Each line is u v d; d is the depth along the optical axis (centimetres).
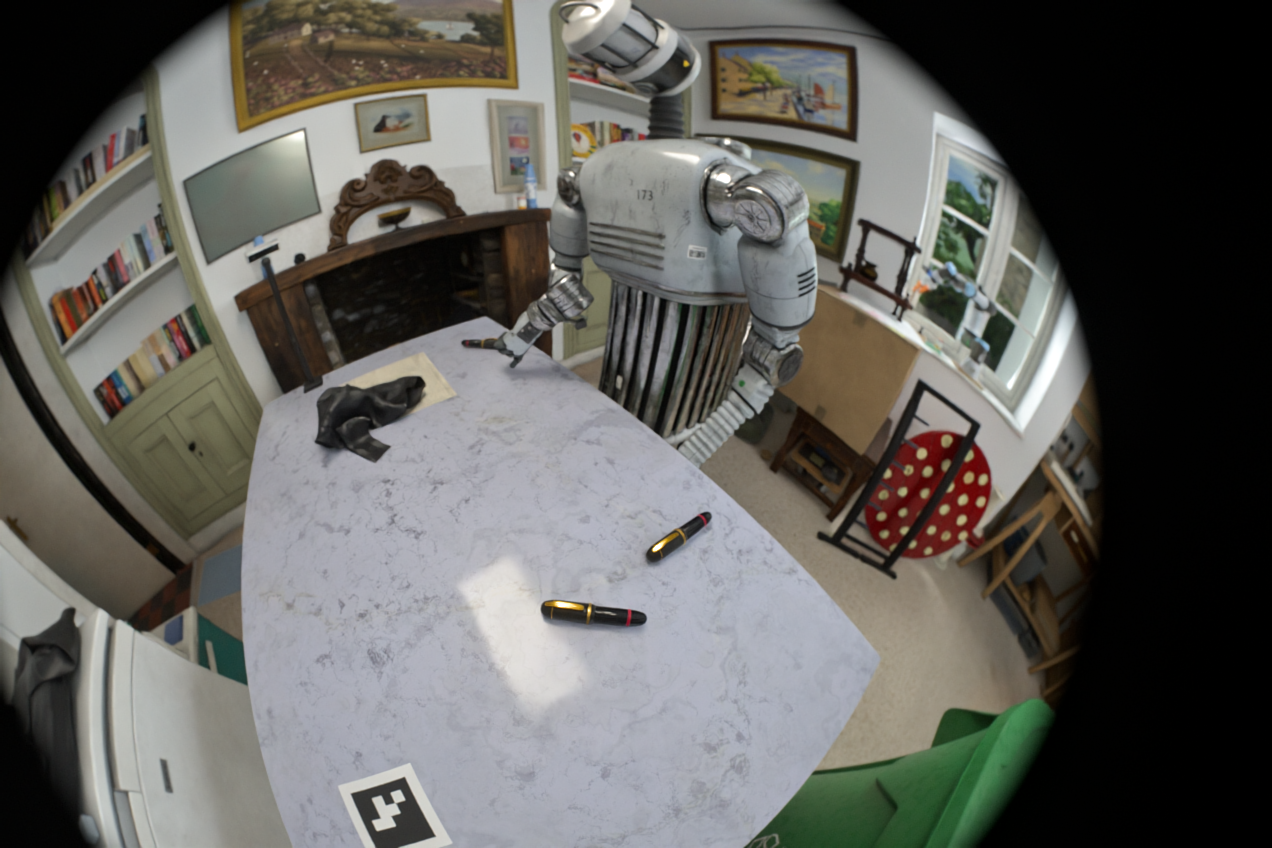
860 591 97.0
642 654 33.1
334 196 81.6
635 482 49.8
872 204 67.5
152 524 97.9
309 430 65.3
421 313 185.3
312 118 52.9
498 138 92.9
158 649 32.6
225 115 30.5
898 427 76.5
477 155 97.0
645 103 102.1
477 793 23.8
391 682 31.8
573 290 52.6
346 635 35.4
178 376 82.3
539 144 102.0
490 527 45.8
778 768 21.2
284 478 55.3
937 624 73.1
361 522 47.3
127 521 85.6
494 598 38.8
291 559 42.9
